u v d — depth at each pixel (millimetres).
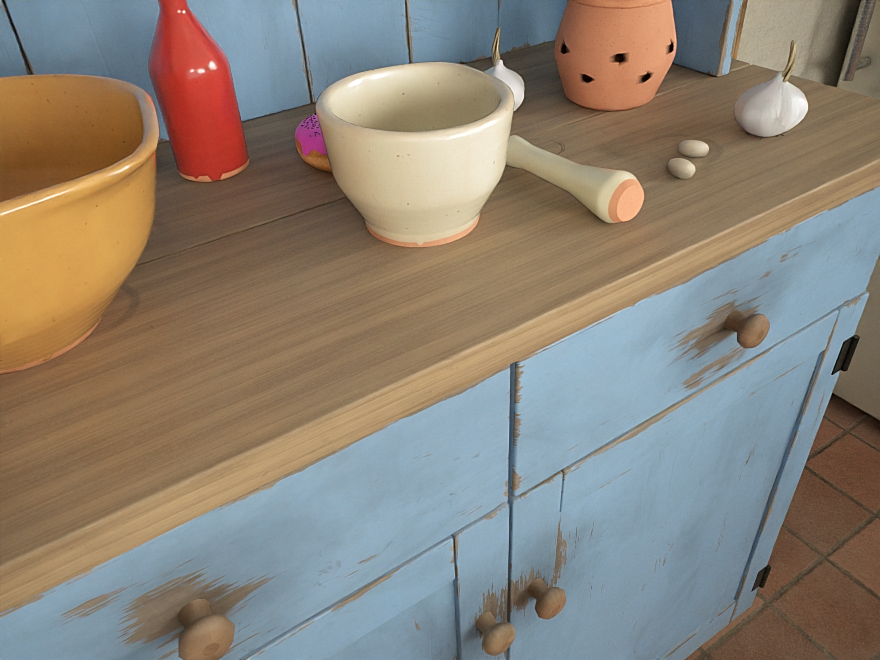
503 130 497
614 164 642
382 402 423
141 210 427
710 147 662
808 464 1493
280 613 488
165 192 638
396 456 476
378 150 474
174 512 375
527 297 486
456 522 556
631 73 701
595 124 716
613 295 501
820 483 1453
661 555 848
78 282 395
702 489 820
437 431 488
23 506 362
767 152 648
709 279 591
